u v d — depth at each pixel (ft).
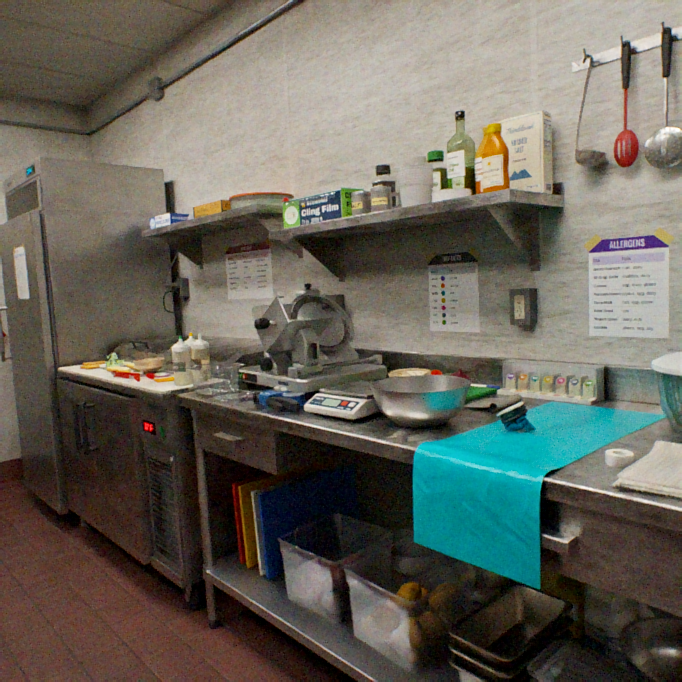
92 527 10.179
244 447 6.110
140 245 11.070
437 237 6.925
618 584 3.297
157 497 7.944
